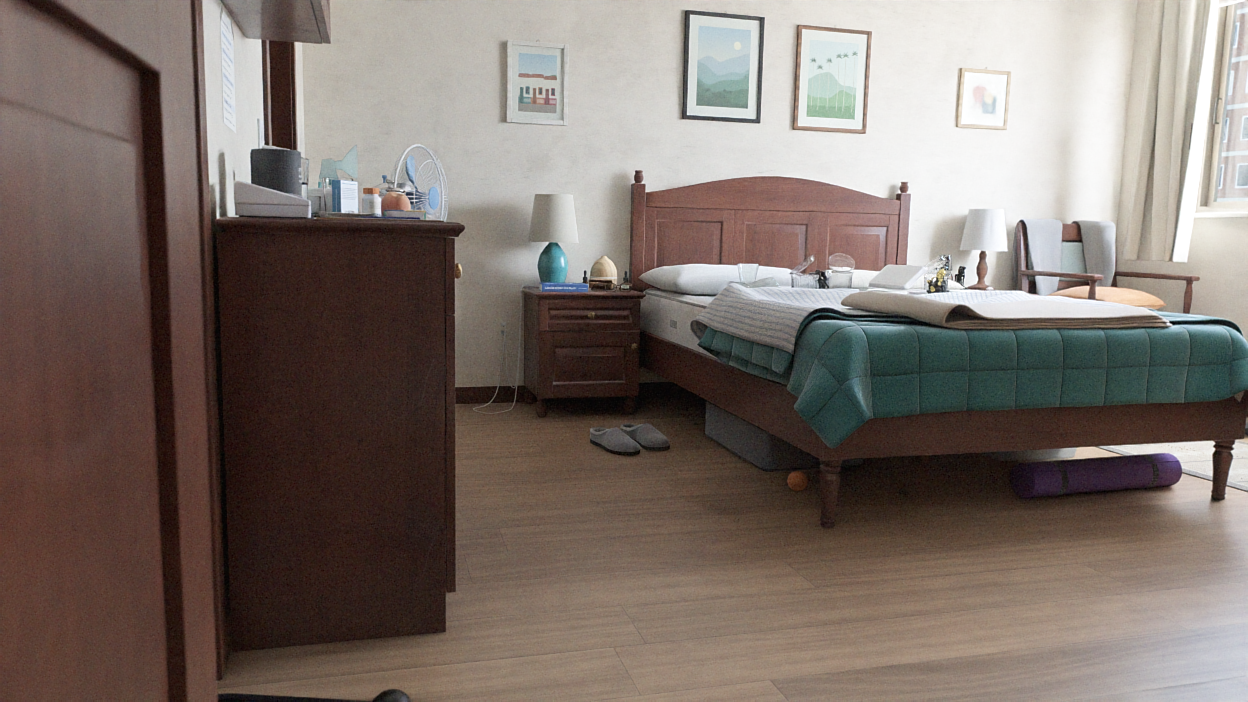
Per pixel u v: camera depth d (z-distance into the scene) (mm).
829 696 1599
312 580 1735
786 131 4458
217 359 1683
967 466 3248
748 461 3211
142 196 563
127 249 508
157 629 587
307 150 3886
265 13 1863
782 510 2677
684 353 3561
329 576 1743
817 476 3066
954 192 4754
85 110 459
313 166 3901
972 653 1778
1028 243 4780
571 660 1711
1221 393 2747
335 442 1713
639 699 1574
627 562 2227
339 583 1750
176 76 608
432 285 1722
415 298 1717
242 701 1470
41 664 378
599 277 4113
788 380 2683
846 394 2372
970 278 4849
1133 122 4936
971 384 2541
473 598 1988
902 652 1775
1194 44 4347
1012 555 2338
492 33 4026
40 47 401
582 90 4165
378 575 1768
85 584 433
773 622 1900
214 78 1692
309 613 1742
